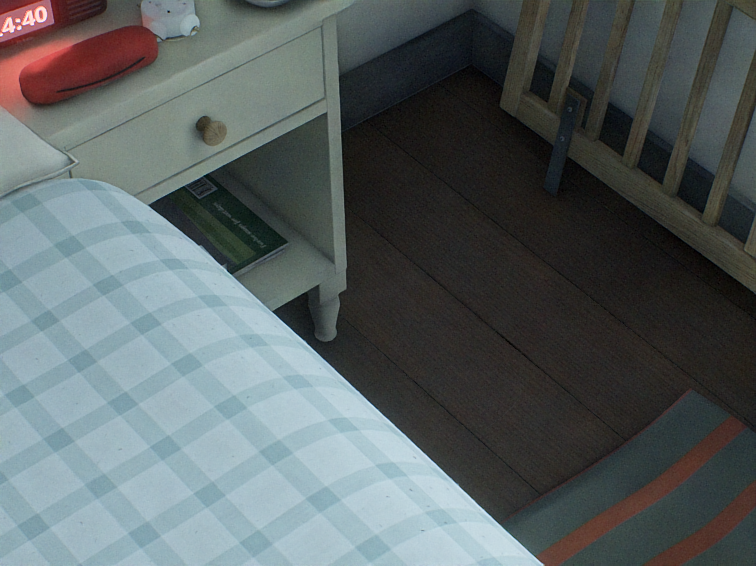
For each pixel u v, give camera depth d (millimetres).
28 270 1557
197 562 1338
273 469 1394
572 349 2474
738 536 2237
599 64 2669
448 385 2432
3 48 2011
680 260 2592
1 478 1397
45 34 2038
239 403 1443
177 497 1381
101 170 2012
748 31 2376
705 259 2593
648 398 2408
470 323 2512
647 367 2448
